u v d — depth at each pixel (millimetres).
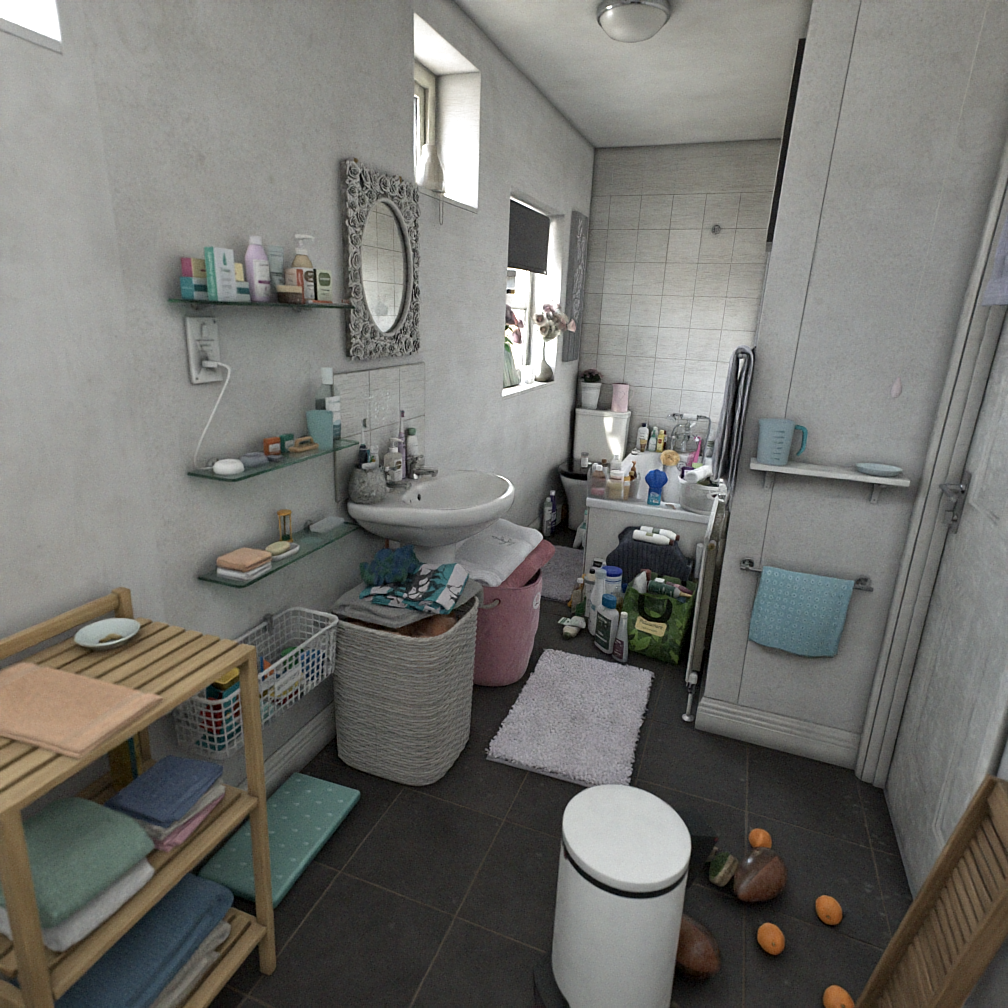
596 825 1325
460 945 1532
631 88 3124
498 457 3390
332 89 1782
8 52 1059
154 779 1261
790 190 1846
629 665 2755
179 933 1246
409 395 2391
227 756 1512
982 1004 1157
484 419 3134
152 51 1283
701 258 4209
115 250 1261
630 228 4315
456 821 1888
